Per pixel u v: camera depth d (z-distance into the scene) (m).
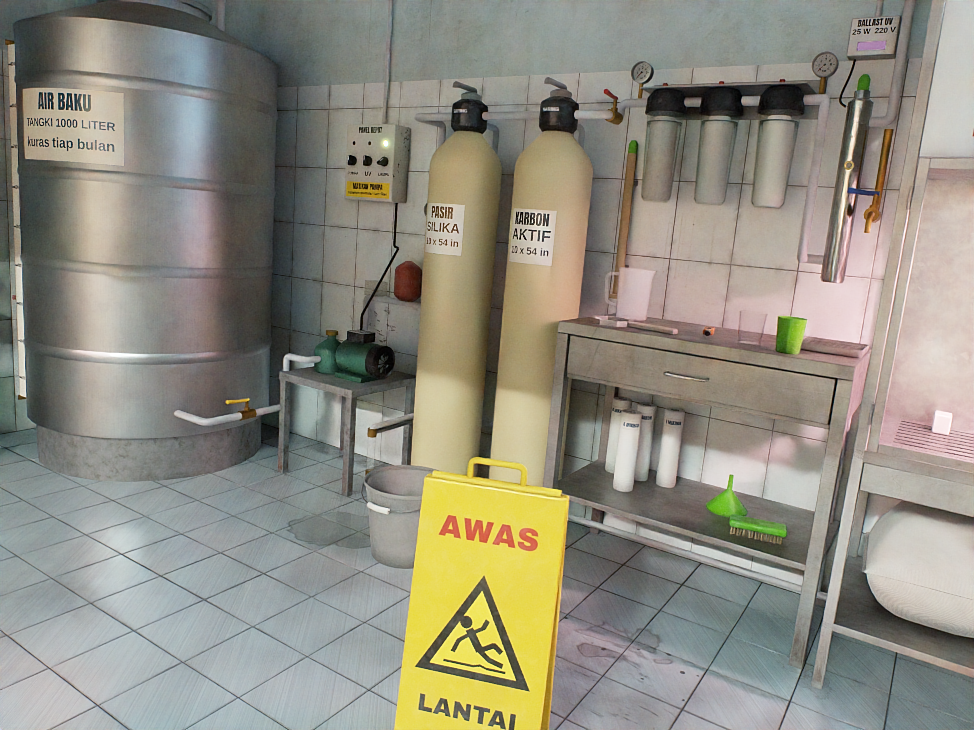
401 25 2.858
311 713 1.538
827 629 1.745
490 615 1.301
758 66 2.157
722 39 2.205
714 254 2.289
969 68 1.476
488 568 1.304
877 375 1.627
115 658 1.664
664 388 1.972
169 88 2.470
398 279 2.839
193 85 2.516
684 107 2.168
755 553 1.883
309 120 3.186
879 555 1.744
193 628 1.809
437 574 1.323
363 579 2.127
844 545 1.704
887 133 1.913
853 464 1.674
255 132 2.763
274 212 3.371
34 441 3.052
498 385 2.423
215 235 2.672
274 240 3.392
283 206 3.334
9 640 1.696
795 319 1.800
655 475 2.415
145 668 1.638
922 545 1.710
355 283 3.140
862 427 1.656
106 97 2.419
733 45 2.189
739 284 2.257
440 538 1.324
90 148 2.446
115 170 2.468
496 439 2.436
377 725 1.518
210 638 1.773
